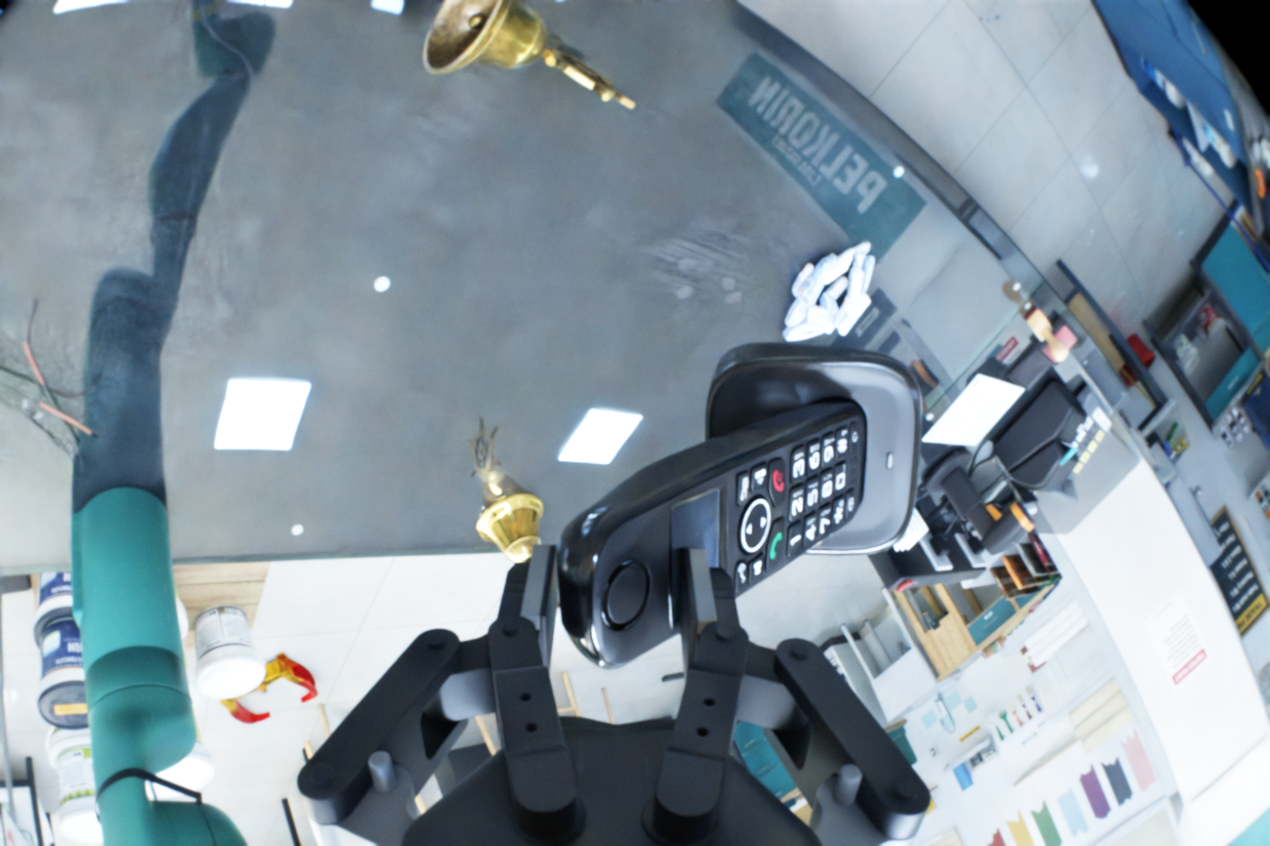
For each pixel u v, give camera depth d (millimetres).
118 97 286
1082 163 2260
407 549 807
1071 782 4960
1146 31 1119
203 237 407
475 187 482
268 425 573
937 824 5947
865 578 5357
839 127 551
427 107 411
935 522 1542
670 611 228
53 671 1452
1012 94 1843
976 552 1573
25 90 228
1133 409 4442
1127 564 2270
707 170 550
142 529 519
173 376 483
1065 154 2185
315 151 400
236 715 2891
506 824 141
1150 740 2179
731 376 294
